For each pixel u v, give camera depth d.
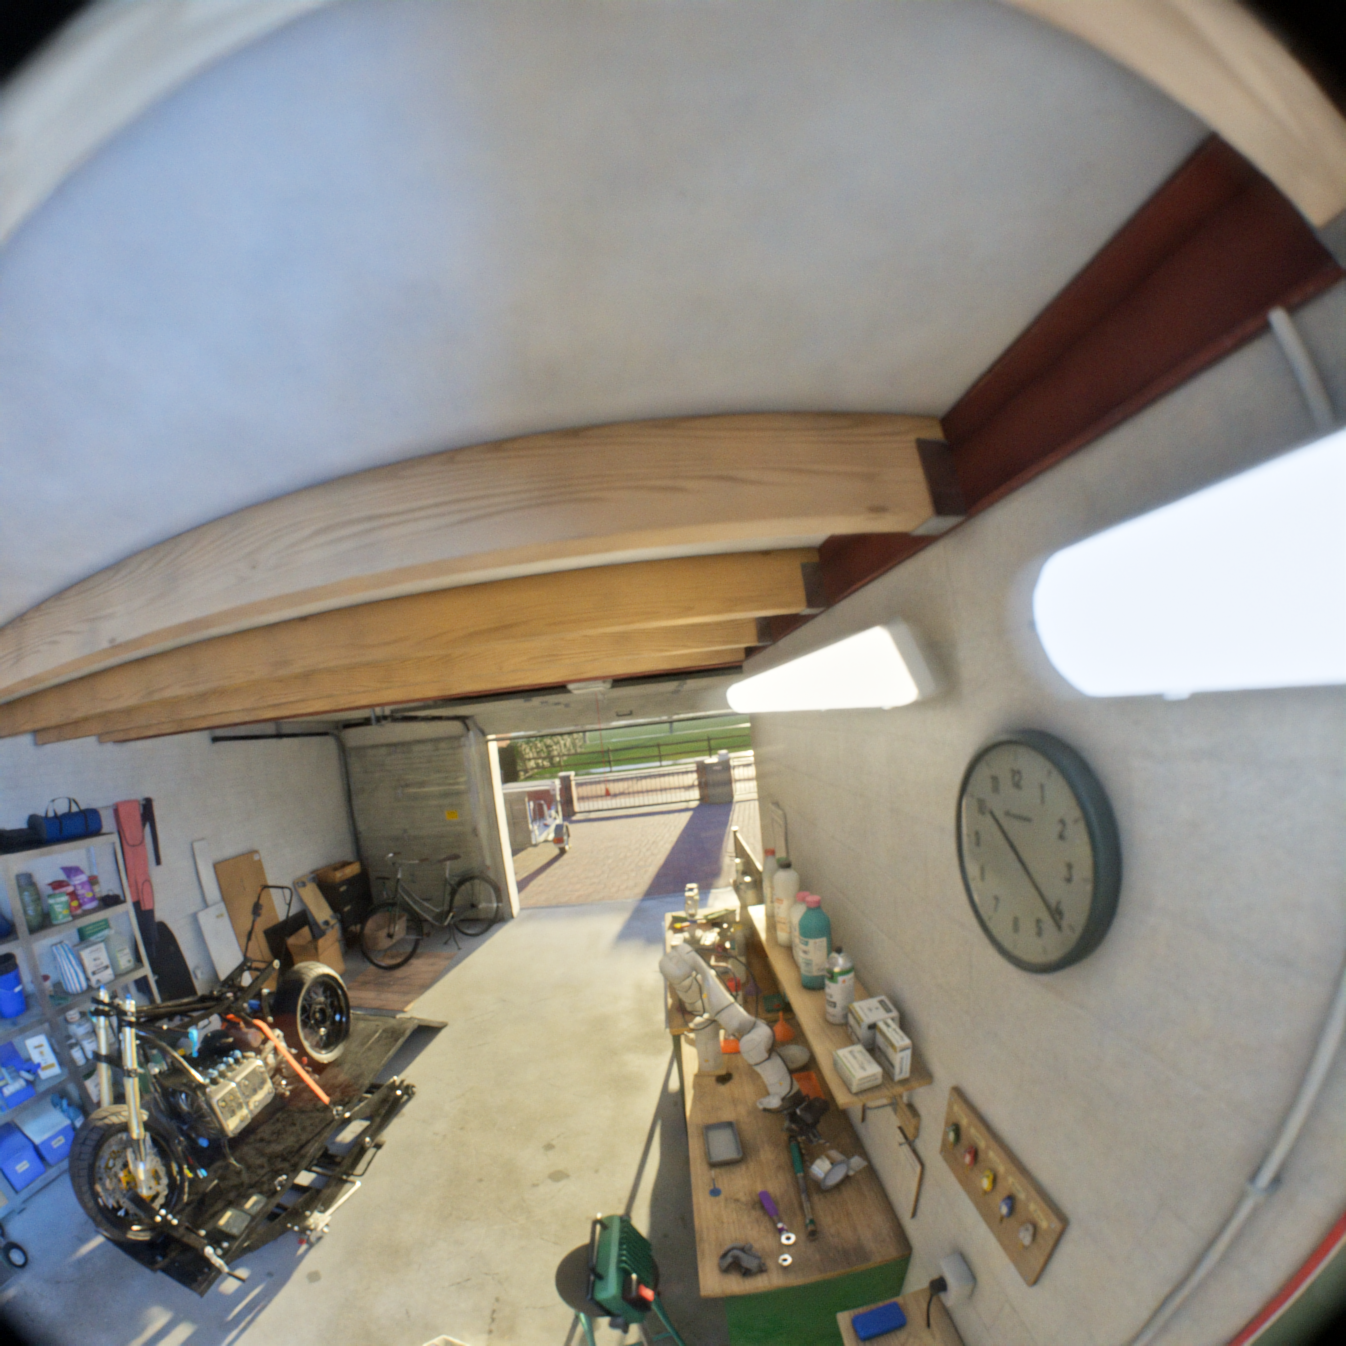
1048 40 0.079
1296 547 0.121
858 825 1.175
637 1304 0.484
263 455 0.473
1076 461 0.391
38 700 1.137
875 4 0.095
